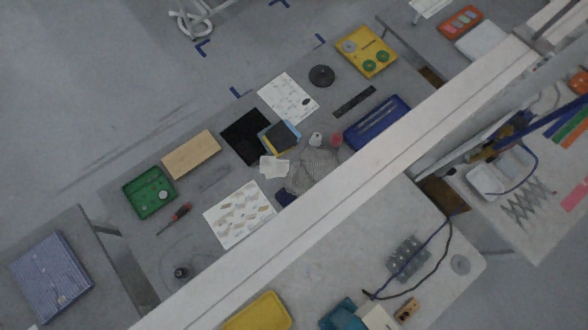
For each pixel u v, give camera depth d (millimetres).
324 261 1428
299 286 1389
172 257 1404
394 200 1533
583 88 1665
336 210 335
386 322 1077
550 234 1399
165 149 1584
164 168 1549
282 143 1574
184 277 1301
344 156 1587
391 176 349
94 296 1343
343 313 1222
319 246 1451
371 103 1697
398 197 1538
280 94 1707
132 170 1543
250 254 318
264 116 1654
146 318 296
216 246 1424
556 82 1681
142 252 1409
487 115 997
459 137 1155
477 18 1914
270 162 1568
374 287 1393
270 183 1531
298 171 1550
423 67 2279
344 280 1401
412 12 1926
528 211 1433
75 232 1435
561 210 1438
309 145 1557
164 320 296
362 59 1794
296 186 1517
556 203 1449
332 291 1384
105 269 1382
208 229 1450
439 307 1369
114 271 1380
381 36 2044
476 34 1871
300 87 1725
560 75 757
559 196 1461
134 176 1532
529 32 419
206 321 296
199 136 1589
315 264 1423
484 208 1435
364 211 1511
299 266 1419
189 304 301
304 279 1400
